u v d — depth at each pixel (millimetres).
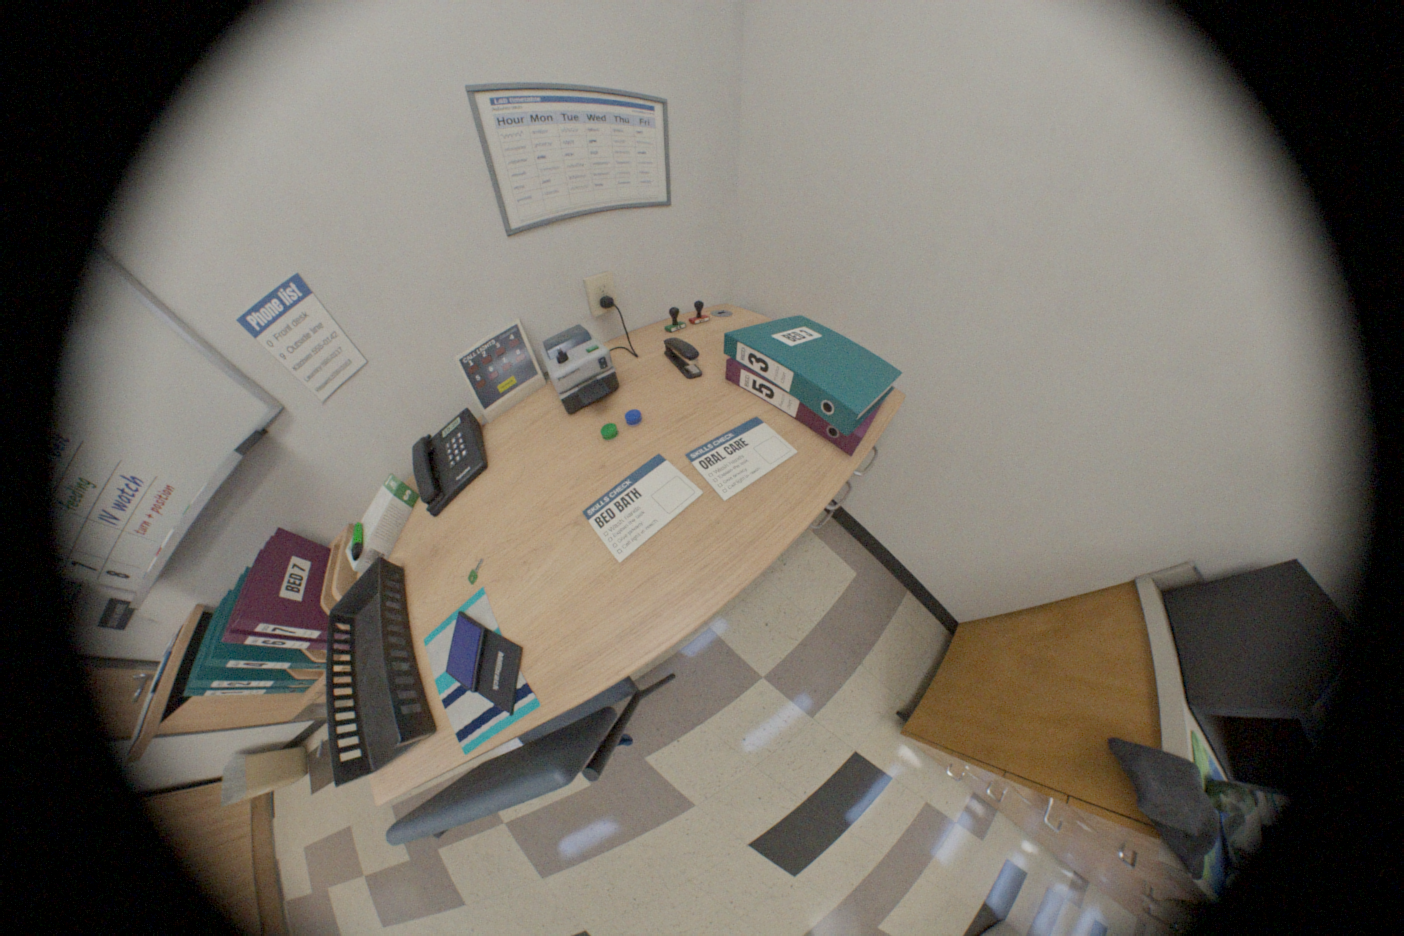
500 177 149
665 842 266
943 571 694
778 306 726
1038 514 305
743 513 346
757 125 244
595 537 321
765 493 364
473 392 397
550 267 382
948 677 490
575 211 306
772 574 997
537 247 322
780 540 323
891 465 738
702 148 301
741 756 537
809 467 390
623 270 518
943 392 460
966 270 236
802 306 660
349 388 154
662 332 662
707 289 746
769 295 719
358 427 200
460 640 189
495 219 209
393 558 239
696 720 638
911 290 373
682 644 829
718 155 335
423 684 134
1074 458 190
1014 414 304
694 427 435
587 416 456
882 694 631
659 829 305
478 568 270
